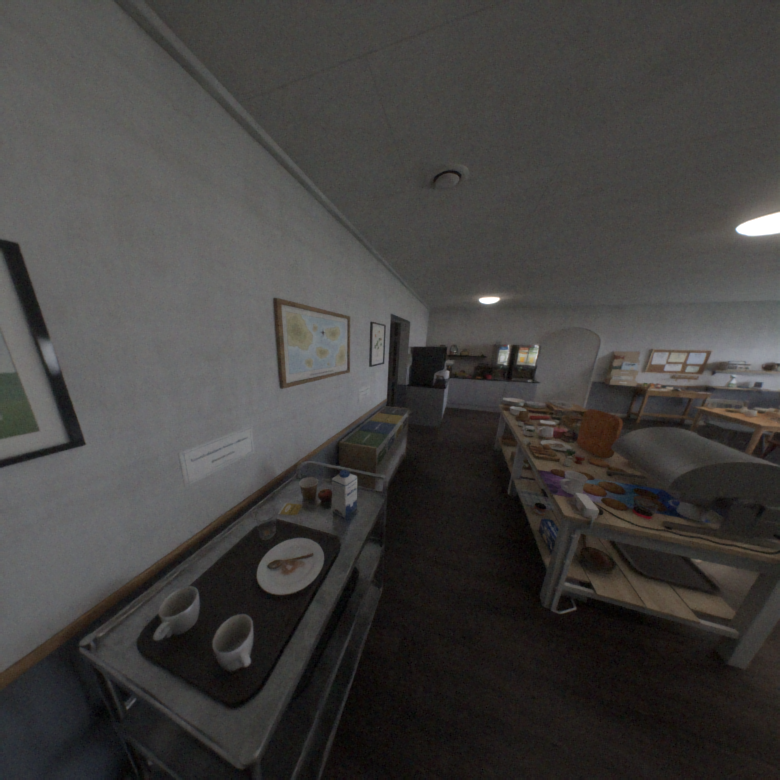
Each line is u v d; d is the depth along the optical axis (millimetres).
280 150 925
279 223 1010
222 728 430
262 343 1000
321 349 1406
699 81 671
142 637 549
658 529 994
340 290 1553
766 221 1336
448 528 1779
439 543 1644
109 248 549
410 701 917
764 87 683
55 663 546
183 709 451
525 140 874
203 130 700
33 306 450
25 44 422
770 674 1012
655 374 4334
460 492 2213
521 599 1292
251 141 846
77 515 551
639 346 4311
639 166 990
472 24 559
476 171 1036
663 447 1110
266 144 879
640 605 1098
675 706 917
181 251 684
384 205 1305
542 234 1614
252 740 404
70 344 511
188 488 783
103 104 515
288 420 1217
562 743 827
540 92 707
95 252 529
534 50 607
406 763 782
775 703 929
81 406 537
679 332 4099
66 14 458
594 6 526
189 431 764
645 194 1171
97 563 594
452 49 608
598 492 1215
